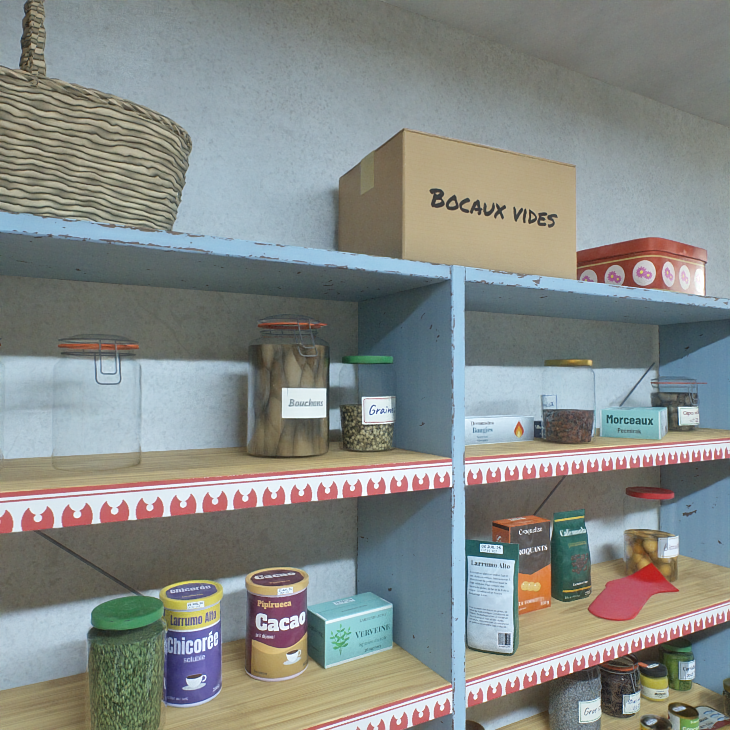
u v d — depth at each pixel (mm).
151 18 955
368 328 1075
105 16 922
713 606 1150
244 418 1015
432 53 1226
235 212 1016
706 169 1684
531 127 1357
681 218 1622
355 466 777
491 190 929
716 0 1165
